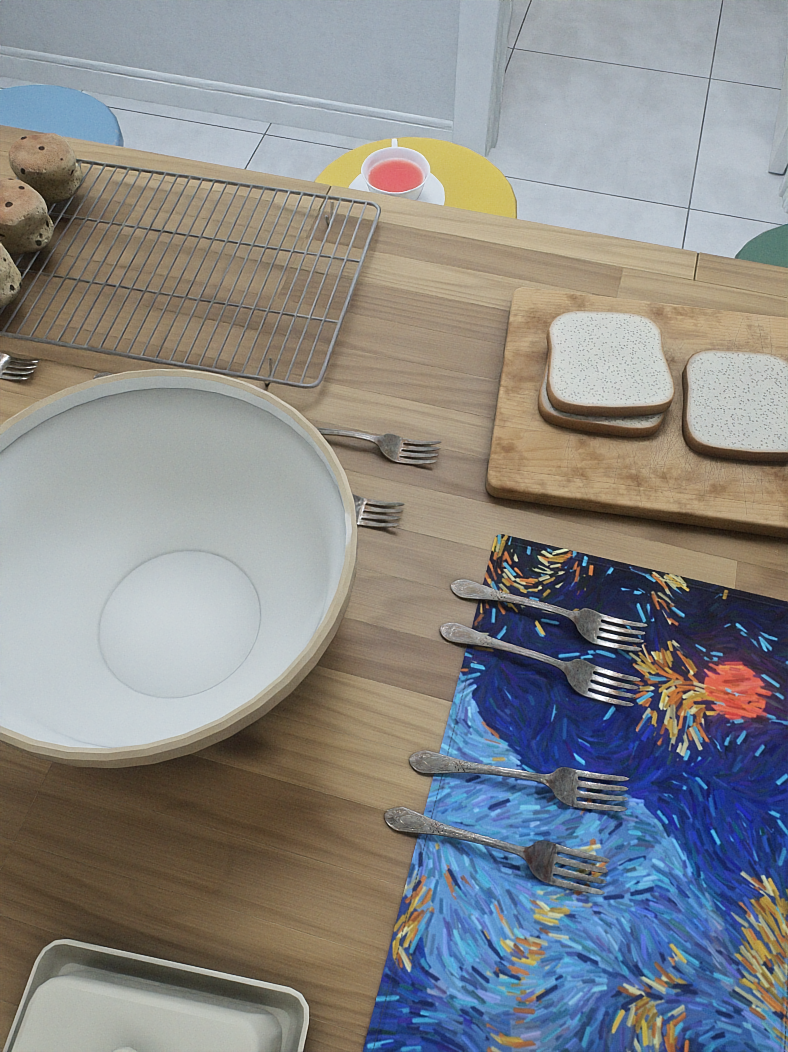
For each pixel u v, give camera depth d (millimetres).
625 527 720
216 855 590
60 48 2461
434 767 615
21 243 846
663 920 566
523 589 690
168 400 641
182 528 695
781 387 755
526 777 601
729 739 627
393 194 1233
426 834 595
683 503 710
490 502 733
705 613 678
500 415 758
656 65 2589
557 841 592
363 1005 544
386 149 1280
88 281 845
